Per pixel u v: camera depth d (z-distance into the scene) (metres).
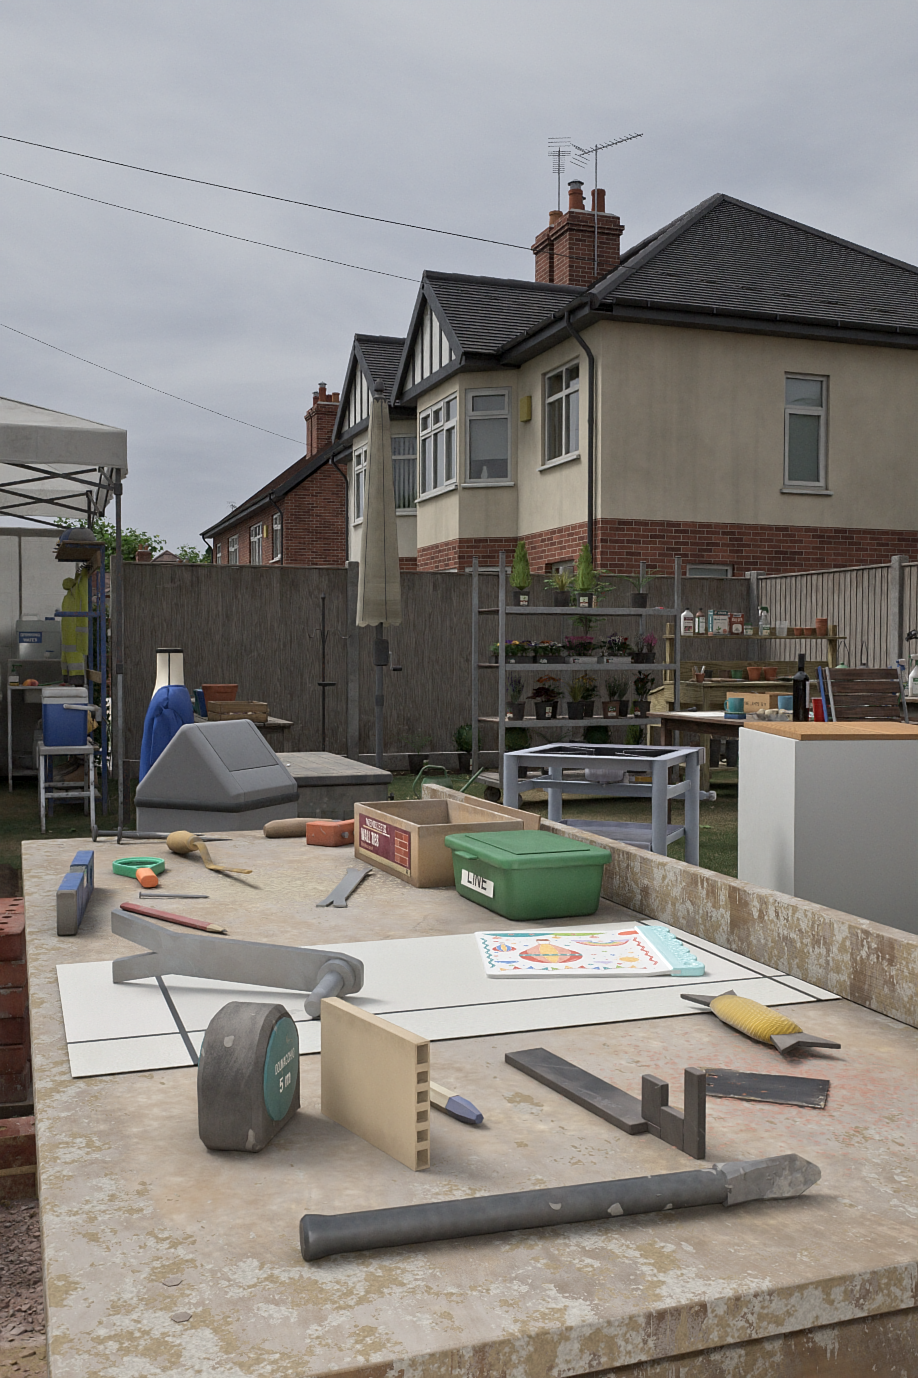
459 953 1.107
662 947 1.099
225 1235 0.575
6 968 2.902
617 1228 0.583
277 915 1.274
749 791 5.003
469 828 1.441
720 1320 0.522
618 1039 0.868
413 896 1.374
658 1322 0.513
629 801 9.058
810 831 4.420
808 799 4.415
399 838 1.473
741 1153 0.671
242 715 7.963
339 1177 0.639
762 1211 0.601
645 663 9.005
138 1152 0.670
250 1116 0.660
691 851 4.635
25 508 10.249
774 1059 0.826
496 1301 0.517
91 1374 0.464
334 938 1.172
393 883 1.451
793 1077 0.785
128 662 10.677
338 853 1.667
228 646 10.948
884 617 10.710
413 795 9.421
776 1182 0.611
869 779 4.421
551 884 1.252
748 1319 0.527
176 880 1.467
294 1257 0.554
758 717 6.331
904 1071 0.803
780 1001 0.956
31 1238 2.330
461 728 11.214
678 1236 0.575
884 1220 0.592
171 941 0.985
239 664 10.984
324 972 0.953
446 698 11.618
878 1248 0.564
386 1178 0.638
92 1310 0.509
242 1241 0.569
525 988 0.992
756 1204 0.609
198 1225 0.585
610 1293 0.524
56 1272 0.541
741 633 9.643
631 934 1.161
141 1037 0.864
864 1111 0.733
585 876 1.264
